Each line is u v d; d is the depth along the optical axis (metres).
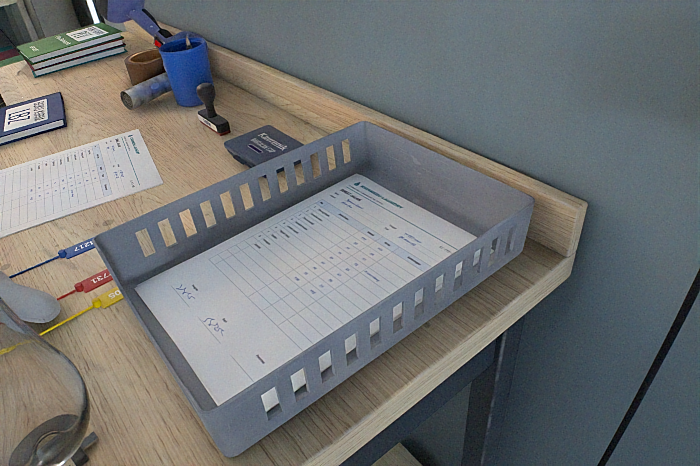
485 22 0.482
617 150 0.432
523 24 0.451
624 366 0.530
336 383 0.391
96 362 0.436
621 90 0.406
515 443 0.770
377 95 0.667
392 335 0.411
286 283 0.487
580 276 0.527
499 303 0.454
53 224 0.619
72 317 0.481
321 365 0.406
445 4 0.511
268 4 0.782
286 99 0.809
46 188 0.692
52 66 1.133
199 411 0.313
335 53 0.700
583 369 0.582
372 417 0.378
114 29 1.207
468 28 0.502
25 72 1.161
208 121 0.787
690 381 0.471
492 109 0.524
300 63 0.784
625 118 0.414
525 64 0.468
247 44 0.898
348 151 0.704
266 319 0.451
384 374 0.403
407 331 0.425
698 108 0.364
